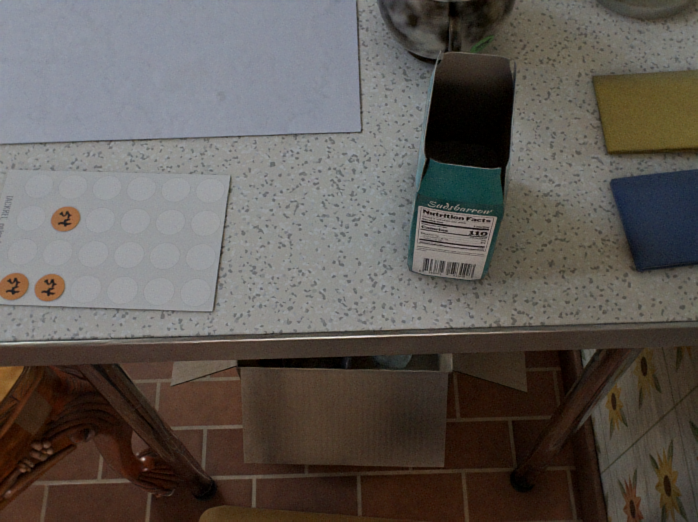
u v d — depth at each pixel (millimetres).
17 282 531
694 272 523
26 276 534
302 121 583
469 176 427
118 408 809
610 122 572
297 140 577
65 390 843
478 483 1214
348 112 586
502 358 1130
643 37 611
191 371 1139
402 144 573
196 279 529
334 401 1089
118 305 523
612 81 588
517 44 611
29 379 762
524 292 520
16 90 603
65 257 539
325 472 1227
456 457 1232
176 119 587
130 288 528
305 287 526
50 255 540
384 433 1100
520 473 1146
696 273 523
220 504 1210
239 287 527
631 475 999
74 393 845
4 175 571
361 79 600
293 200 555
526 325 511
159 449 951
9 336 516
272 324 515
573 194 552
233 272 532
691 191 542
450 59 464
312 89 596
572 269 527
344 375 1077
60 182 566
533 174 560
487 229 463
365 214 549
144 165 571
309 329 513
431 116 520
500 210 445
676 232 528
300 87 597
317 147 574
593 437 1150
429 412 1088
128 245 542
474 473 1220
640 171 558
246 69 606
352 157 570
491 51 609
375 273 529
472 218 454
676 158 562
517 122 579
